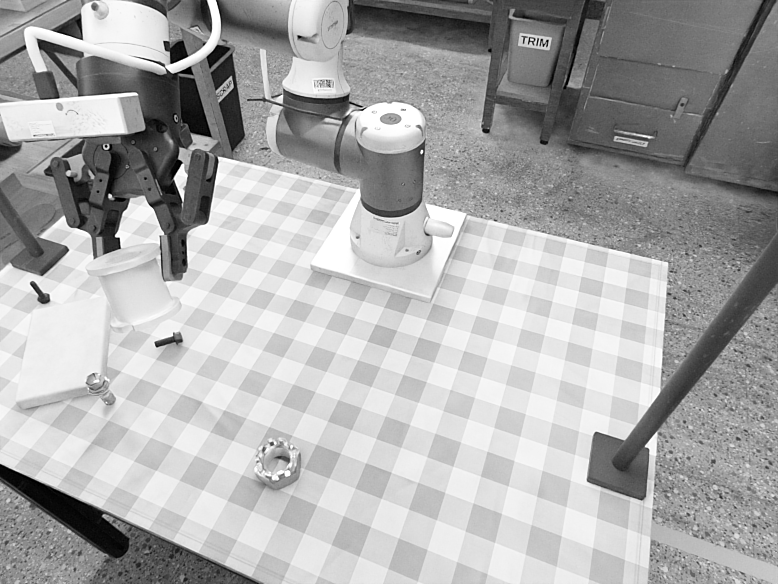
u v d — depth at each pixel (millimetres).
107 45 402
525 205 2011
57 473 614
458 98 2515
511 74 2183
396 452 622
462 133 2327
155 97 413
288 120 718
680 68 1804
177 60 2135
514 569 540
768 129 1781
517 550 551
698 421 1430
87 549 1252
